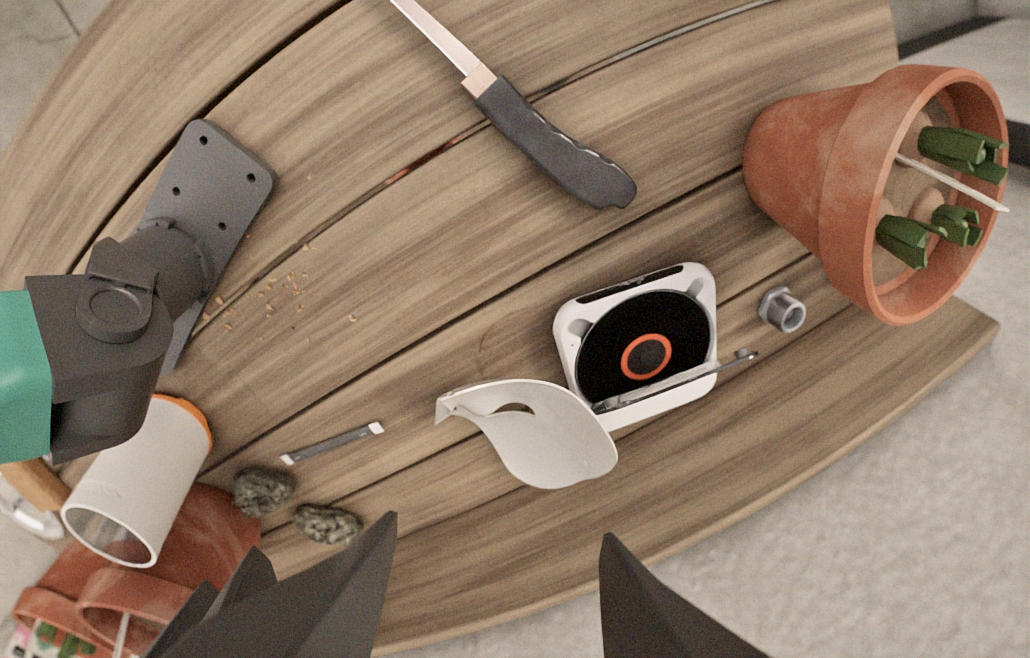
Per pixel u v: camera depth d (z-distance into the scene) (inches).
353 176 9.23
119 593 8.09
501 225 10.57
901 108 4.93
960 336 10.42
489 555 14.49
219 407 12.01
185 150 7.54
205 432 11.93
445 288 11.26
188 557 10.63
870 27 8.39
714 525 11.39
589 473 12.29
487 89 8.02
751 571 10.59
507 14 7.79
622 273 11.94
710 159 10.37
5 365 3.43
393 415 13.37
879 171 5.40
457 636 12.94
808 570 9.65
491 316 12.00
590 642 11.32
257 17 6.71
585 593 12.33
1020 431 7.92
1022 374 8.82
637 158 10.11
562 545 13.46
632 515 13.07
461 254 10.82
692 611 3.04
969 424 9.27
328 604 2.65
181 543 10.89
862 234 6.10
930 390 10.38
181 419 11.01
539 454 14.00
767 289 13.15
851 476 10.83
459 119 8.97
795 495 11.53
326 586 2.85
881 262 8.01
